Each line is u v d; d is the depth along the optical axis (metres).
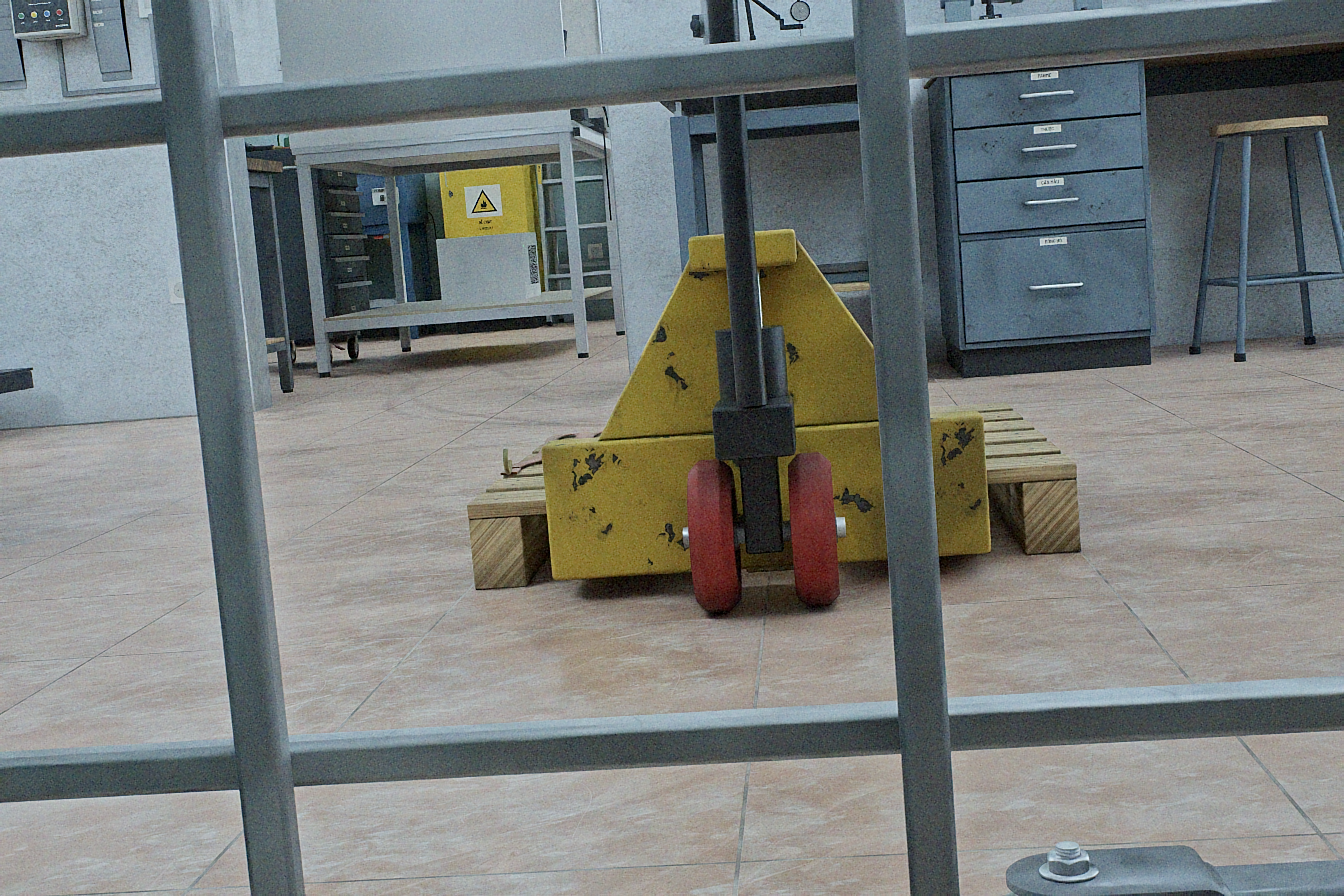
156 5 0.127
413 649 2.016
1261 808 1.276
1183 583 2.038
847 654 1.829
